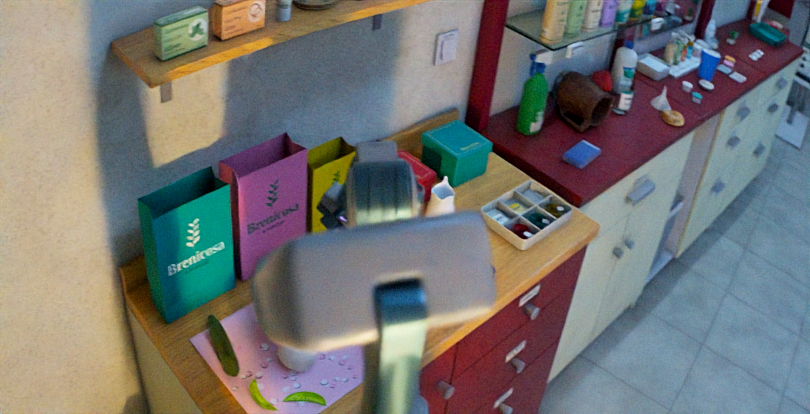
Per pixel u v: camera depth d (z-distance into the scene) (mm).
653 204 2513
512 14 1976
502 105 2180
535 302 1773
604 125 2253
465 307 482
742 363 2900
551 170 1980
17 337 1164
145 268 1376
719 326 3059
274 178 1380
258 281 472
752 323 3116
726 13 3473
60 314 1244
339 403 1266
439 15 1768
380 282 457
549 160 2019
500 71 2077
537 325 1865
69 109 1062
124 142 1204
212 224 1300
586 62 2476
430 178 1722
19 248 1090
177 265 1273
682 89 2637
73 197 1157
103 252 1279
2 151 971
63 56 998
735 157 3304
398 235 464
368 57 1646
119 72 1118
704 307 3142
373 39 1627
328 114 1638
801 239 3774
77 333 1304
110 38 1065
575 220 1818
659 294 3155
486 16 1889
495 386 1841
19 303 1138
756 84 2955
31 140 1018
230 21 1087
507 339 1746
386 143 1020
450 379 1595
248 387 1251
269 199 1397
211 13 1187
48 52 967
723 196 3473
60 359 1289
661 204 2598
